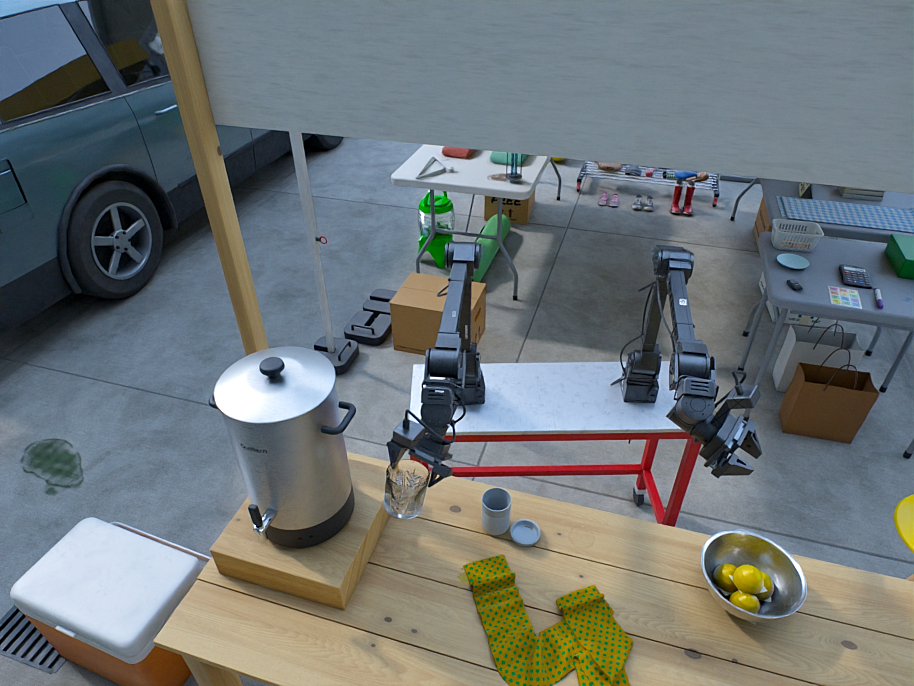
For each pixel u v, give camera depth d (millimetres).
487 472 2306
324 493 1202
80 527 1925
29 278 3020
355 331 3298
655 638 1204
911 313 2222
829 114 833
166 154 3722
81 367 3150
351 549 1274
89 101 3217
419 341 3163
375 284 3794
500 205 3313
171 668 1805
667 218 4526
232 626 1229
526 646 1186
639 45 853
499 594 1267
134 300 3664
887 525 2340
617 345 3276
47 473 2575
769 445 2683
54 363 3178
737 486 2500
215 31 1024
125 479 2548
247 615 1247
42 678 1899
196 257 4088
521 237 4292
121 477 2557
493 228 4103
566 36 874
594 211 4630
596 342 3298
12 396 2971
